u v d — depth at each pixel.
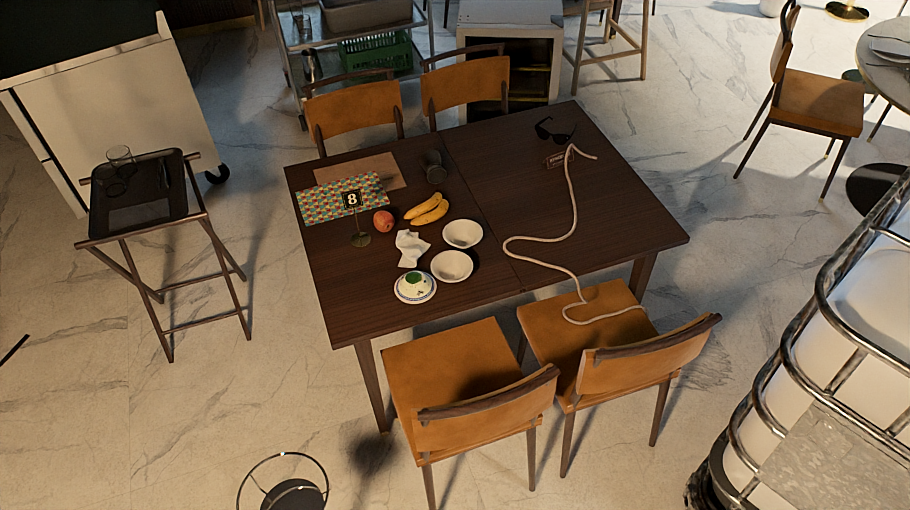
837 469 1.500
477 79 2.751
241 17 4.491
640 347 1.661
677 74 4.064
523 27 2.775
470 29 2.783
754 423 1.750
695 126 3.693
